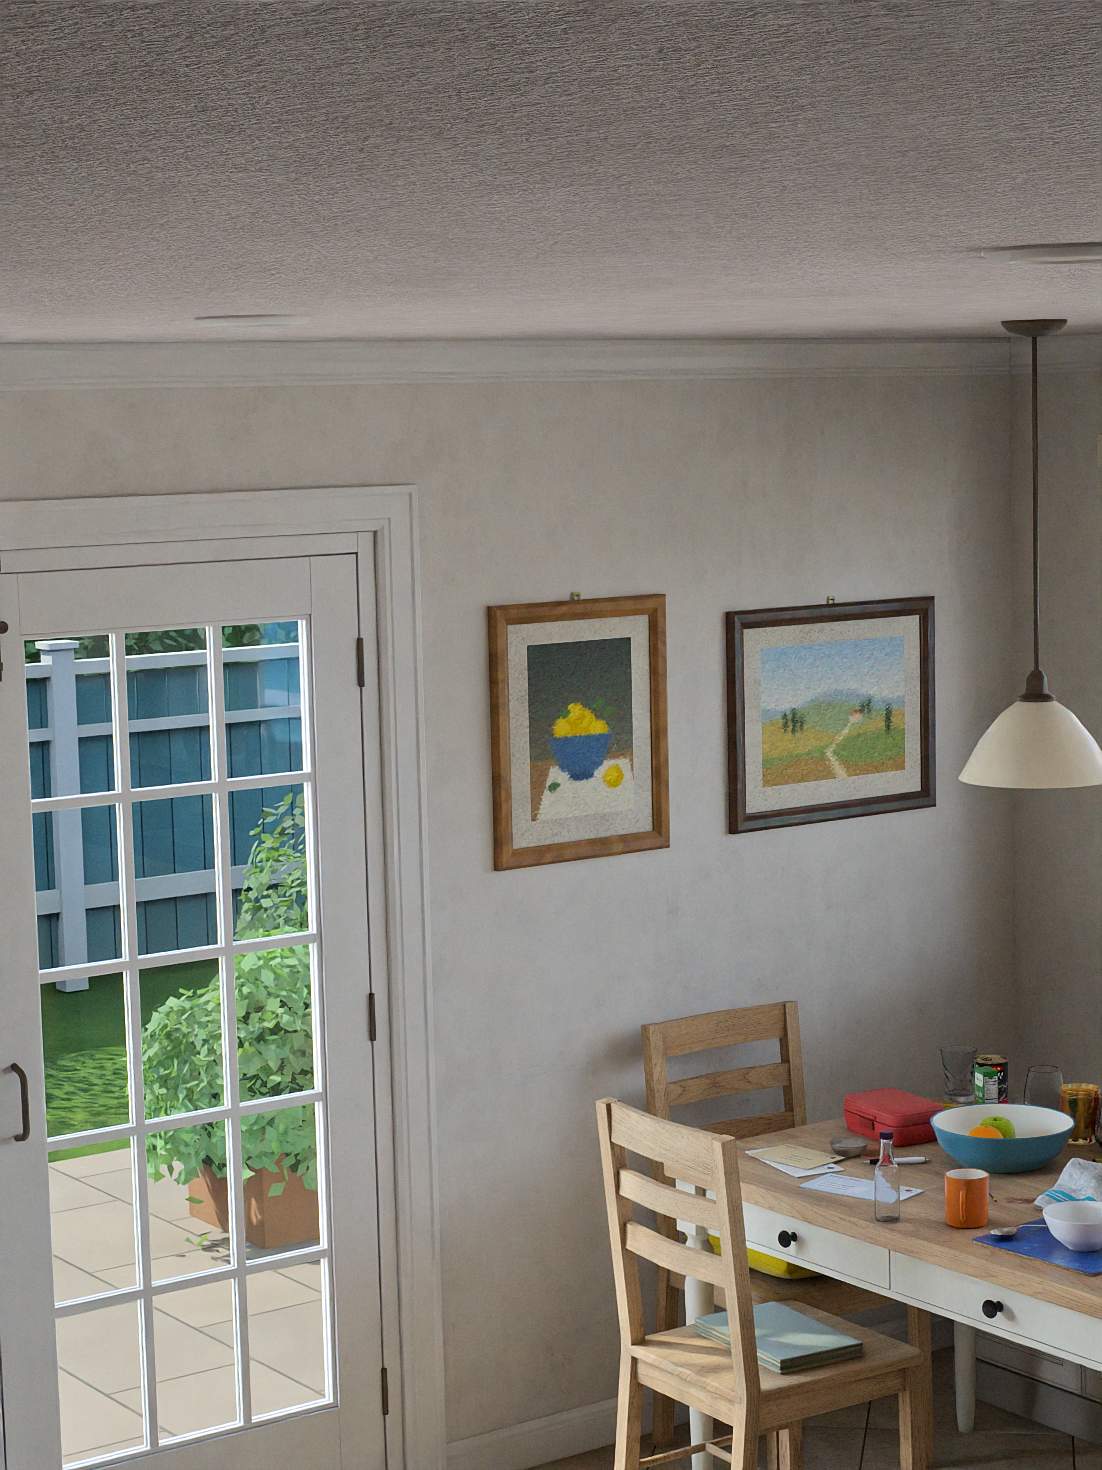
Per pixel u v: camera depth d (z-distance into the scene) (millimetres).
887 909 6621
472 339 5694
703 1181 5657
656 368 6082
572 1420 6172
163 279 3008
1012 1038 6897
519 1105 6037
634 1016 6202
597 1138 6167
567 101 1388
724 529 6247
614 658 6084
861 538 6486
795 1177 5576
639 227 2354
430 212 2121
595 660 6054
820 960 6510
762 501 6305
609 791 6104
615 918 6151
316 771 5686
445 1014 5907
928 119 1517
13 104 1339
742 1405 5217
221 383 5477
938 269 3210
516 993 6010
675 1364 5396
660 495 6135
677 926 6254
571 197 2008
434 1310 5920
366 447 5689
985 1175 5231
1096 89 1389
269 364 5518
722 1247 5184
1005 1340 6375
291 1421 5764
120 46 1143
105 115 1397
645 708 6144
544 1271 6110
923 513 6593
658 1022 6243
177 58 1186
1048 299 4231
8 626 5266
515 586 5929
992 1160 5524
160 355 5352
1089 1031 6693
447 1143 5935
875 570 6518
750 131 1560
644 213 2188
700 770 6259
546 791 6005
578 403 5988
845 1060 6579
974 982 6806
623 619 6090
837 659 6458
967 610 6699
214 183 1814
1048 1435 6223
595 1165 6170
